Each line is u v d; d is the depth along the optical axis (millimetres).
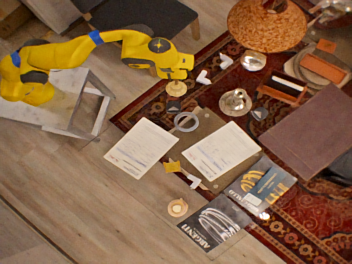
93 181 3003
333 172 2413
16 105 2311
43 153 3049
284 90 2150
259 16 1854
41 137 3066
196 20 2733
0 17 2952
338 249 2846
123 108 3060
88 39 1574
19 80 1840
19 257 2364
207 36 3111
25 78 1651
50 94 2283
